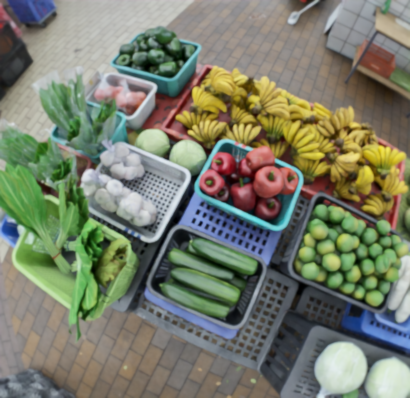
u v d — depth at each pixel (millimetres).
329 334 614
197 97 974
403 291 657
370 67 2116
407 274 659
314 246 657
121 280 641
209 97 949
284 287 982
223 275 663
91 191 694
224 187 780
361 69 2136
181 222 836
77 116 737
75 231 541
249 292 707
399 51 2023
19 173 535
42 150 668
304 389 573
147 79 1037
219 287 624
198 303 615
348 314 858
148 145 928
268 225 705
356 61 2169
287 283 896
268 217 753
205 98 960
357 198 913
